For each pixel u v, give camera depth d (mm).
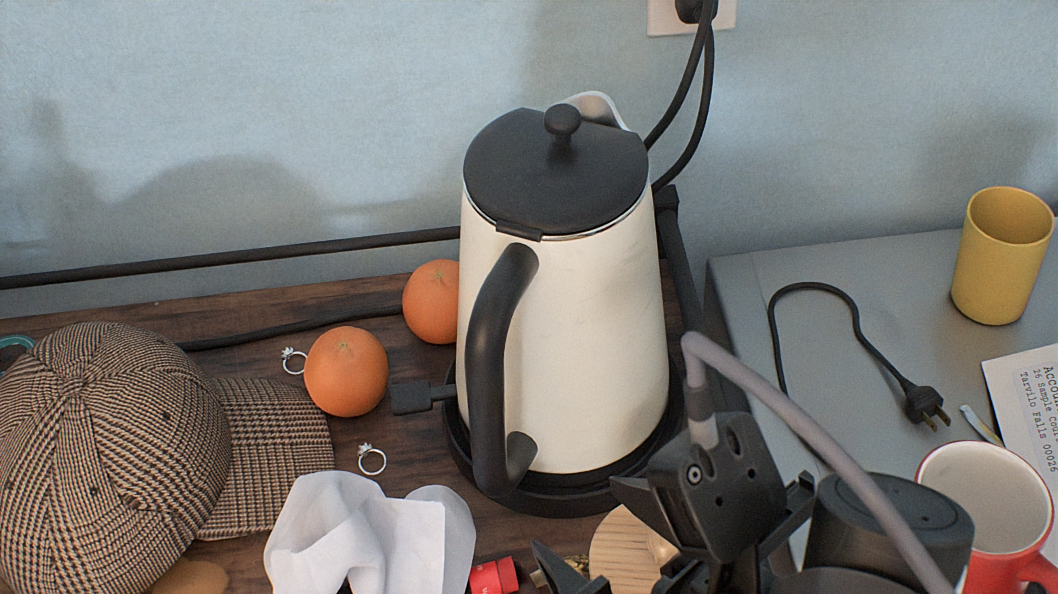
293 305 1012
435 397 884
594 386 802
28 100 932
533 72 966
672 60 973
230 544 855
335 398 896
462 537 773
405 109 975
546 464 839
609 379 804
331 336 912
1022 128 1056
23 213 998
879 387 952
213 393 861
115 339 832
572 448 829
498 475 768
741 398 968
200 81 938
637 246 766
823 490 489
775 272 1042
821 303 1015
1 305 1057
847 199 1085
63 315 1015
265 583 833
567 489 857
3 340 947
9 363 930
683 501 508
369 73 950
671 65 976
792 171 1058
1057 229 1063
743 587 536
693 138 912
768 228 1097
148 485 791
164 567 810
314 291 1022
